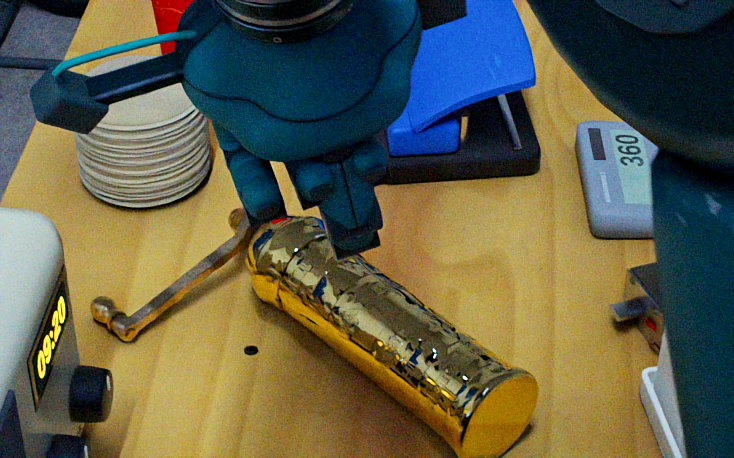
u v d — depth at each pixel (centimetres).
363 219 69.1
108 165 98.2
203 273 92.4
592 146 102.3
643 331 91.3
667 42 20.6
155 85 64.6
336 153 65.8
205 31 63.3
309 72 62.0
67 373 78.2
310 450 84.7
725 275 20.9
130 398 87.7
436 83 101.6
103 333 91.7
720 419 22.0
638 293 90.9
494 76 99.8
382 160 66.4
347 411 86.9
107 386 79.4
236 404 87.3
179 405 87.3
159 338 91.4
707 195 21.0
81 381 78.8
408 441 85.2
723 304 21.1
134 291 94.5
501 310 93.2
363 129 64.3
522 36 102.2
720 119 20.0
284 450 84.7
